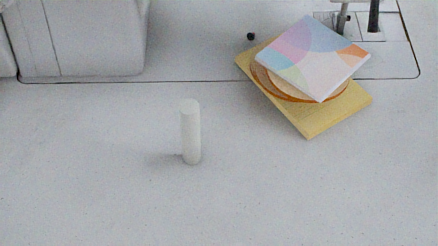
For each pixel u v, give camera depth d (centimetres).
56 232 56.7
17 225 57.1
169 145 63.5
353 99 66.9
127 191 59.8
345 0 67.1
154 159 62.3
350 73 63.9
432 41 74.8
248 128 65.2
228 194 59.8
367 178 61.3
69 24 64.3
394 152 63.5
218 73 70.5
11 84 68.7
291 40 66.6
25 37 65.4
